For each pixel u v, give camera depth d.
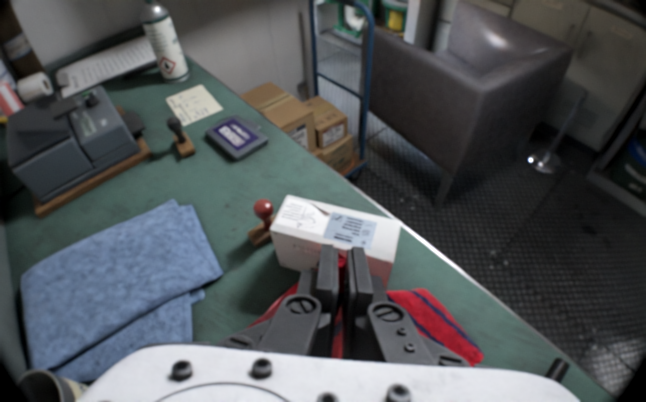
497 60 1.471
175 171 0.566
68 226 0.492
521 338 0.355
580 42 1.494
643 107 1.373
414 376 0.060
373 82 1.544
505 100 1.147
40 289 0.378
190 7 1.093
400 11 2.290
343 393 0.053
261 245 0.455
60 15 0.836
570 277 1.320
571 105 1.701
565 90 1.687
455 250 1.448
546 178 1.711
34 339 0.333
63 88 0.794
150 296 0.378
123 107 0.715
